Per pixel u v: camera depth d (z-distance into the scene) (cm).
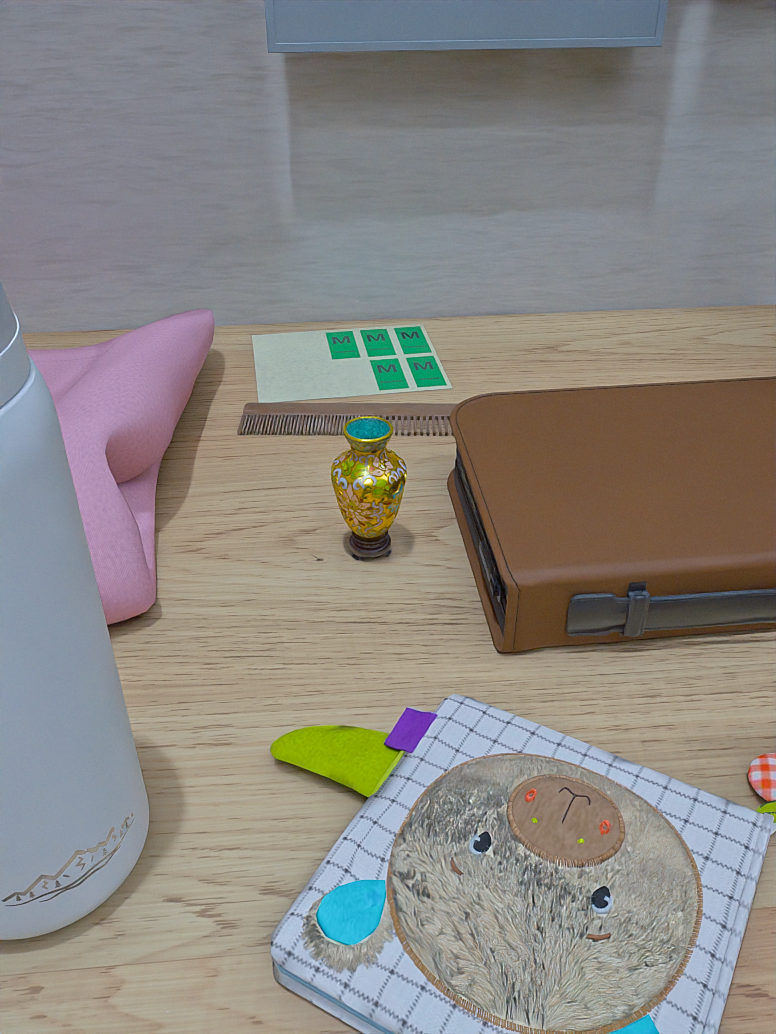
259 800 38.1
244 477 58.0
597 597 43.1
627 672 44.1
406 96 68.5
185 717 41.8
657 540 44.6
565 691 43.1
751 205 75.6
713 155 73.0
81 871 31.8
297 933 31.6
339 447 61.0
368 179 71.6
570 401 56.0
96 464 45.1
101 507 44.4
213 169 70.1
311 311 77.3
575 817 34.0
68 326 76.1
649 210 75.1
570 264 77.1
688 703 42.5
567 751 38.0
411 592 48.9
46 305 75.0
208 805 37.9
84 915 33.2
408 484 57.4
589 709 42.2
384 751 38.8
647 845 33.6
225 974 32.2
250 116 68.3
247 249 73.9
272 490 56.8
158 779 39.0
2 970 32.3
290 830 37.0
